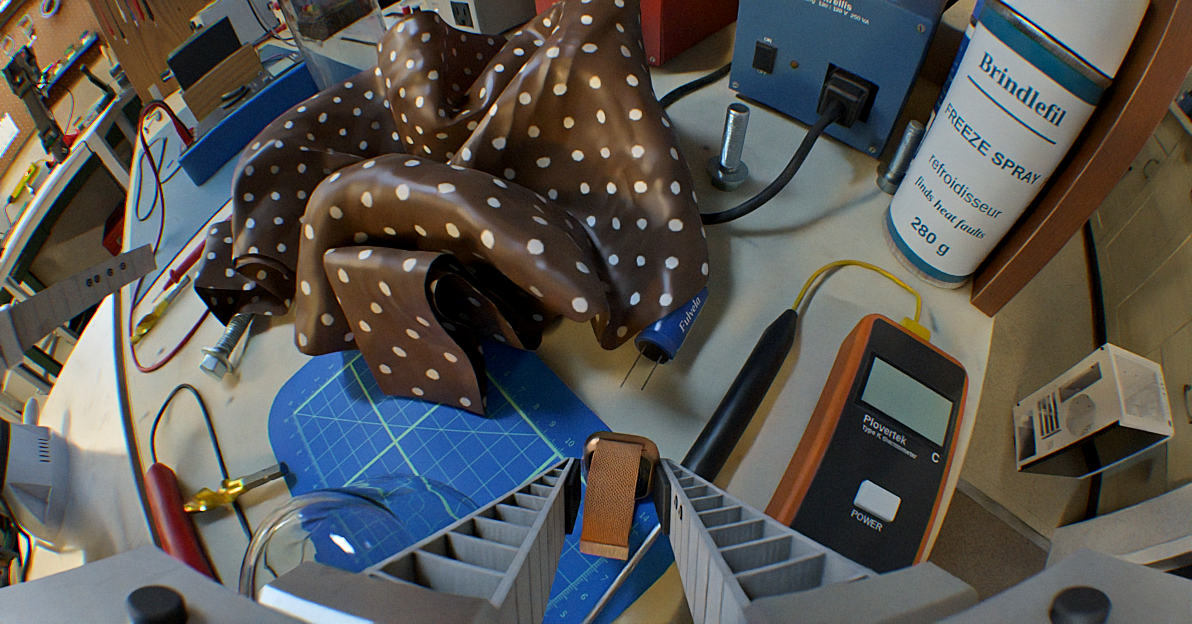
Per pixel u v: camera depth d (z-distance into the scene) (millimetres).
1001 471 821
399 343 146
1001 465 830
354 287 131
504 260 125
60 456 148
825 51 208
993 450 855
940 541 760
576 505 122
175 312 206
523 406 168
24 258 476
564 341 185
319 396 171
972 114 125
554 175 192
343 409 167
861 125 227
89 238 986
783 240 211
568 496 109
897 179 220
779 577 52
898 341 150
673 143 170
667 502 109
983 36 104
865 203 225
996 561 699
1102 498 607
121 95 669
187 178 300
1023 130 107
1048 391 748
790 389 170
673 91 277
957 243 165
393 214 130
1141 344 664
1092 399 574
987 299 176
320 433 161
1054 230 124
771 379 162
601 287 130
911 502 117
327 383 174
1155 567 302
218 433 161
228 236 183
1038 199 137
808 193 229
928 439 128
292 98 320
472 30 344
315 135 195
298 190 192
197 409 168
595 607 124
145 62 457
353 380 175
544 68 160
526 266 123
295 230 187
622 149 169
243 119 289
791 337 170
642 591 130
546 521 79
